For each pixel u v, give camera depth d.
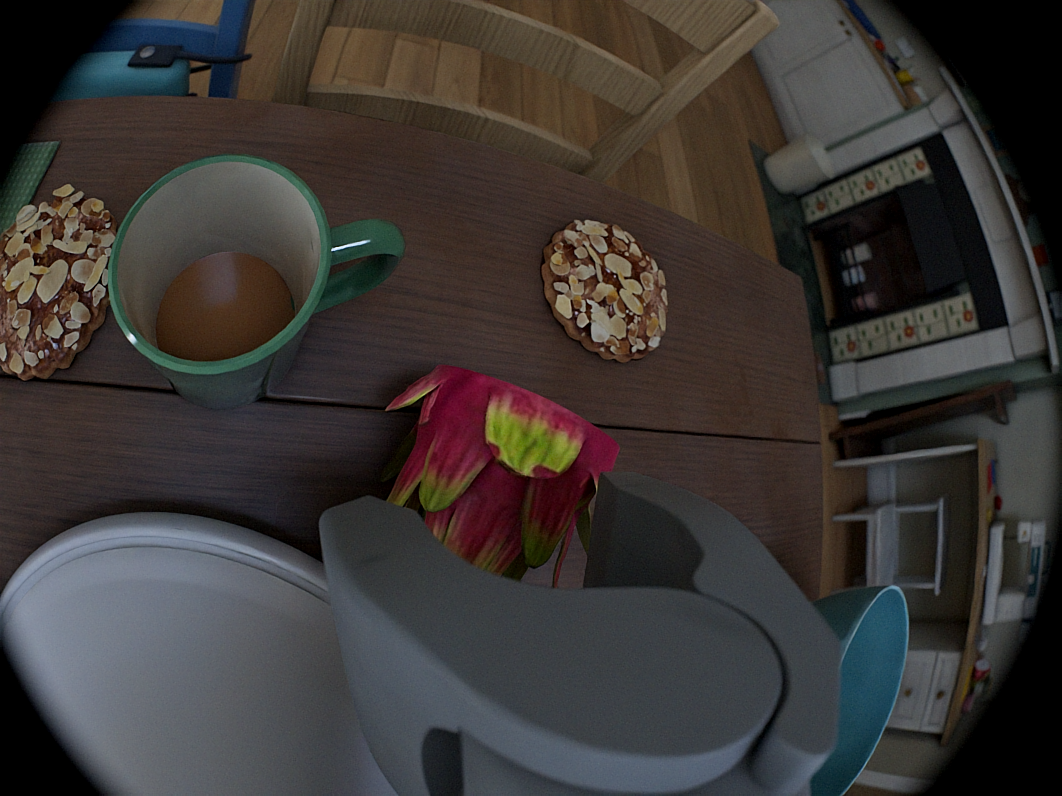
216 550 0.172
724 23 0.317
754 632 0.079
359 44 1.078
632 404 0.328
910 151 1.451
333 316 0.245
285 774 0.115
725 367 0.382
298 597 0.180
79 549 0.140
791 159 1.790
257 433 0.220
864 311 1.815
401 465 0.247
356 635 0.092
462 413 0.196
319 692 0.154
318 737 0.139
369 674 0.092
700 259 0.388
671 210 1.530
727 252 0.410
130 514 0.162
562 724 0.061
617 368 0.326
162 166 0.203
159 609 0.138
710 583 0.094
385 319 0.258
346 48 1.058
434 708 0.075
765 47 2.128
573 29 1.495
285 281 0.216
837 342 1.912
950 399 1.326
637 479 0.159
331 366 0.242
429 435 0.207
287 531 0.220
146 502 0.188
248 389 0.178
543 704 0.065
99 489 0.176
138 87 0.279
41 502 0.157
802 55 1.907
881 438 1.924
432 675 0.072
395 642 0.078
